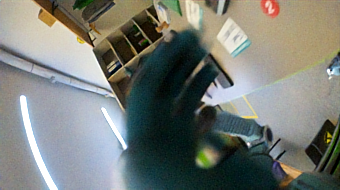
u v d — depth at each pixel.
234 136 4.588
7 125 0.671
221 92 0.645
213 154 0.070
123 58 2.908
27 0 0.665
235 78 0.422
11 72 0.994
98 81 3.787
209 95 0.829
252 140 0.427
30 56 1.401
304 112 1.044
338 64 0.298
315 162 0.639
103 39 2.621
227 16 0.254
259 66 0.268
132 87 0.062
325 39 0.075
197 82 0.088
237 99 2.934
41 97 1.646
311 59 0.119
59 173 1.192
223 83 0.512
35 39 1.290
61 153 1.481
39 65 1.725
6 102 0.767
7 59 0.805
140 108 0.052
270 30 0.173
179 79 0.081
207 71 0.087
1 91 0.692
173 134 0.062
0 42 0.575
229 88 0.522
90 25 1.771
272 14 0.144
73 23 1.664
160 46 0.071
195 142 0.071
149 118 0.050
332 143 0.140
